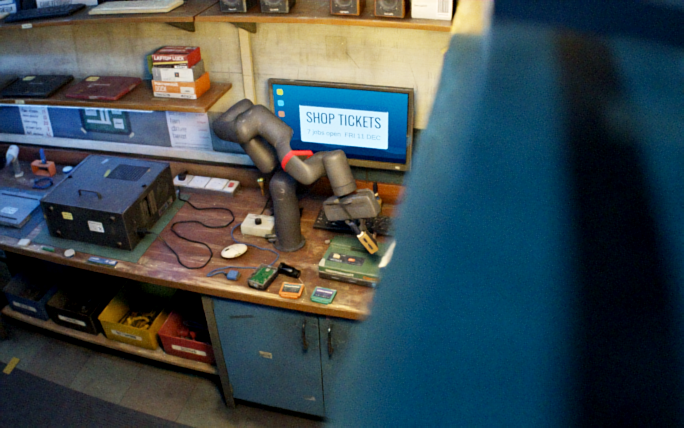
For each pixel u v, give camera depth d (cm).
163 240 229.3
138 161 254.7
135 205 228.9
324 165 187.8
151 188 239.6
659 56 30.0
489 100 24.5
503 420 11.3
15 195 264.7
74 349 285.0
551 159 20.1
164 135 268.8
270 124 193.0
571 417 11.2
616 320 13.4
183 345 255.9
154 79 231.3
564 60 28.7
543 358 12.6
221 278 216.0
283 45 230.4
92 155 261.6
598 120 22.8
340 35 222.3
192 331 264.9
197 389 265.1
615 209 17.4
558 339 13.1
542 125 22.4
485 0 58.2
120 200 228.2
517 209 17.6
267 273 213.8
